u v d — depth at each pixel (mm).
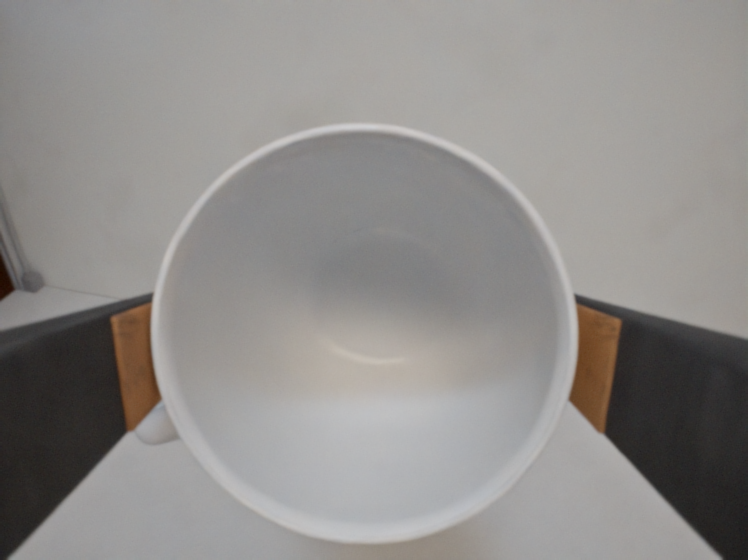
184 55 418
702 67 325
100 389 62
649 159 383
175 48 415
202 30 401
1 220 572
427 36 371
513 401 99
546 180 419
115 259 587
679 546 300
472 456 96
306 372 157
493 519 345
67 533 306
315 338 169
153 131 471
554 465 390
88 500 338
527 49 359
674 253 425
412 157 88
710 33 308
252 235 119
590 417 75
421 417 140
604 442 409
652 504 340
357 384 164
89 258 598
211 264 98
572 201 424
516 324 116
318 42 391
